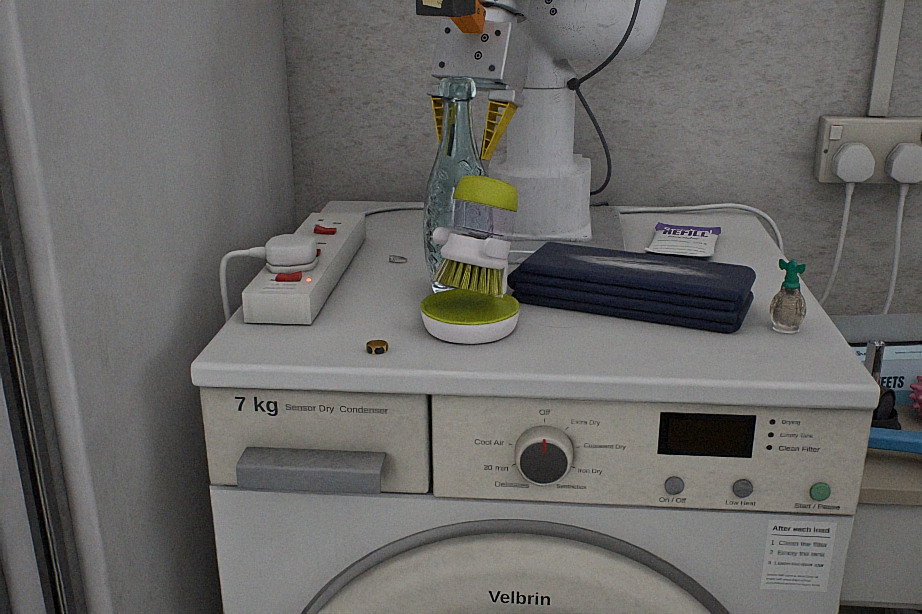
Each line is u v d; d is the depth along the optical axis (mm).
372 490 855
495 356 865
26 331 733
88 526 814
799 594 899
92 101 784
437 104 998
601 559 875
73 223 758
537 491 880
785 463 848
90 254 787
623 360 855
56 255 733
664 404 838
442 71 967
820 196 1359
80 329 774
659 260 979
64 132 740
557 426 855
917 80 1293
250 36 1191
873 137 1287
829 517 868
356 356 866
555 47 1080
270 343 894
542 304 978
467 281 875
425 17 1320
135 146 868
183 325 995
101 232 806
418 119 1371
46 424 766
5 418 783
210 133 1059
